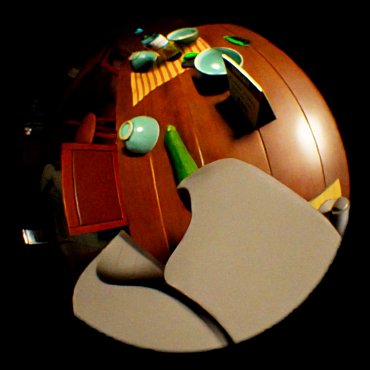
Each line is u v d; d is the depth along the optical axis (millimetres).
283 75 228
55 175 960
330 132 178
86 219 580
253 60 263
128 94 480
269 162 277
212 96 332
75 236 1517
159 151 405
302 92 208
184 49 366
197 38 305
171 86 389
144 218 431
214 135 333
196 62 275
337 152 170
